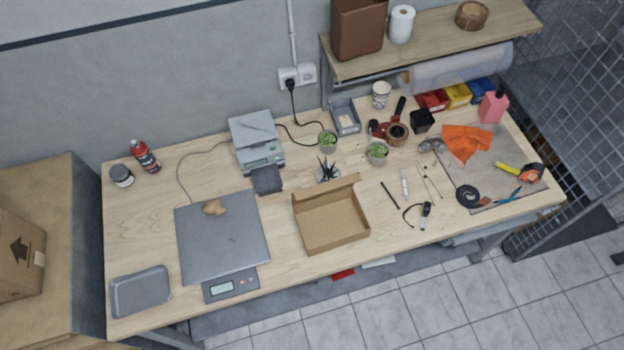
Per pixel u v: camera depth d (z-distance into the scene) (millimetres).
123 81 1367
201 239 1438
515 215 1529
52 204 1438
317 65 1582
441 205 1532
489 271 2302
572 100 1775
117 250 1471
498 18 1435
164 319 1344
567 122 1715
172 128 1642
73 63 1251
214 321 2006
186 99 1527
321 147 1618
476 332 2139
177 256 1454
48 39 1160
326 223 1502
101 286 1479
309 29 1416
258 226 1458
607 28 1968
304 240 1381
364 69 1325
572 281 2262
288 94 1678
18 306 1259
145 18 1195
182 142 1737
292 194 1293
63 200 1445
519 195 1546
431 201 1542
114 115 1487
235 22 1300
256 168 1563
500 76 1870
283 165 1610
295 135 1713
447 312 2193
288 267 1424
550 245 2201
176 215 1488
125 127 1557
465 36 1393
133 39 1242
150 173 1618
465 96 1772
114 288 1395
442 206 1530
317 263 1429
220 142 1612
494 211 1515
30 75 1242
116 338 1325
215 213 1454
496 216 1504
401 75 1598
